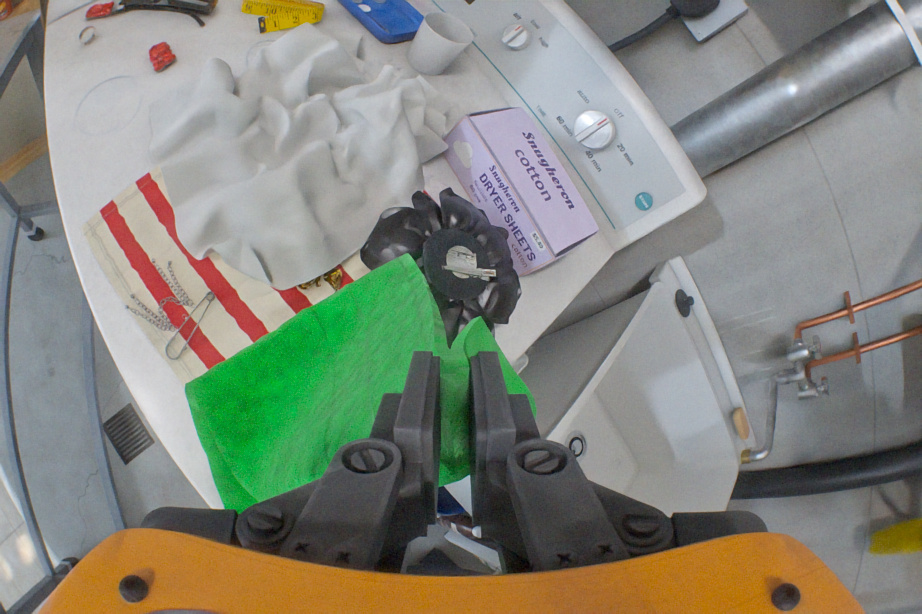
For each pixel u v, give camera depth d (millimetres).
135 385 201
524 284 402
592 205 493
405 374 146
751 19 359
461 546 1066
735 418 684
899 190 288
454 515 1063
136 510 706
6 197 463
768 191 504
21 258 650
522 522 51
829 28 260
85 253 197
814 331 531
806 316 537
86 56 206
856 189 363
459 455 99
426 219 312
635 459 939
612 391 882
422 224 308
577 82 432
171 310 229
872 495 412
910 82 180
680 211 438
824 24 263
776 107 355
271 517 50
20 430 533
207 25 292
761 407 697
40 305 680
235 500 206
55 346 691
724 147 452
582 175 482
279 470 179
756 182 514
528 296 401
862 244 389
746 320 651
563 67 431
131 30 240
